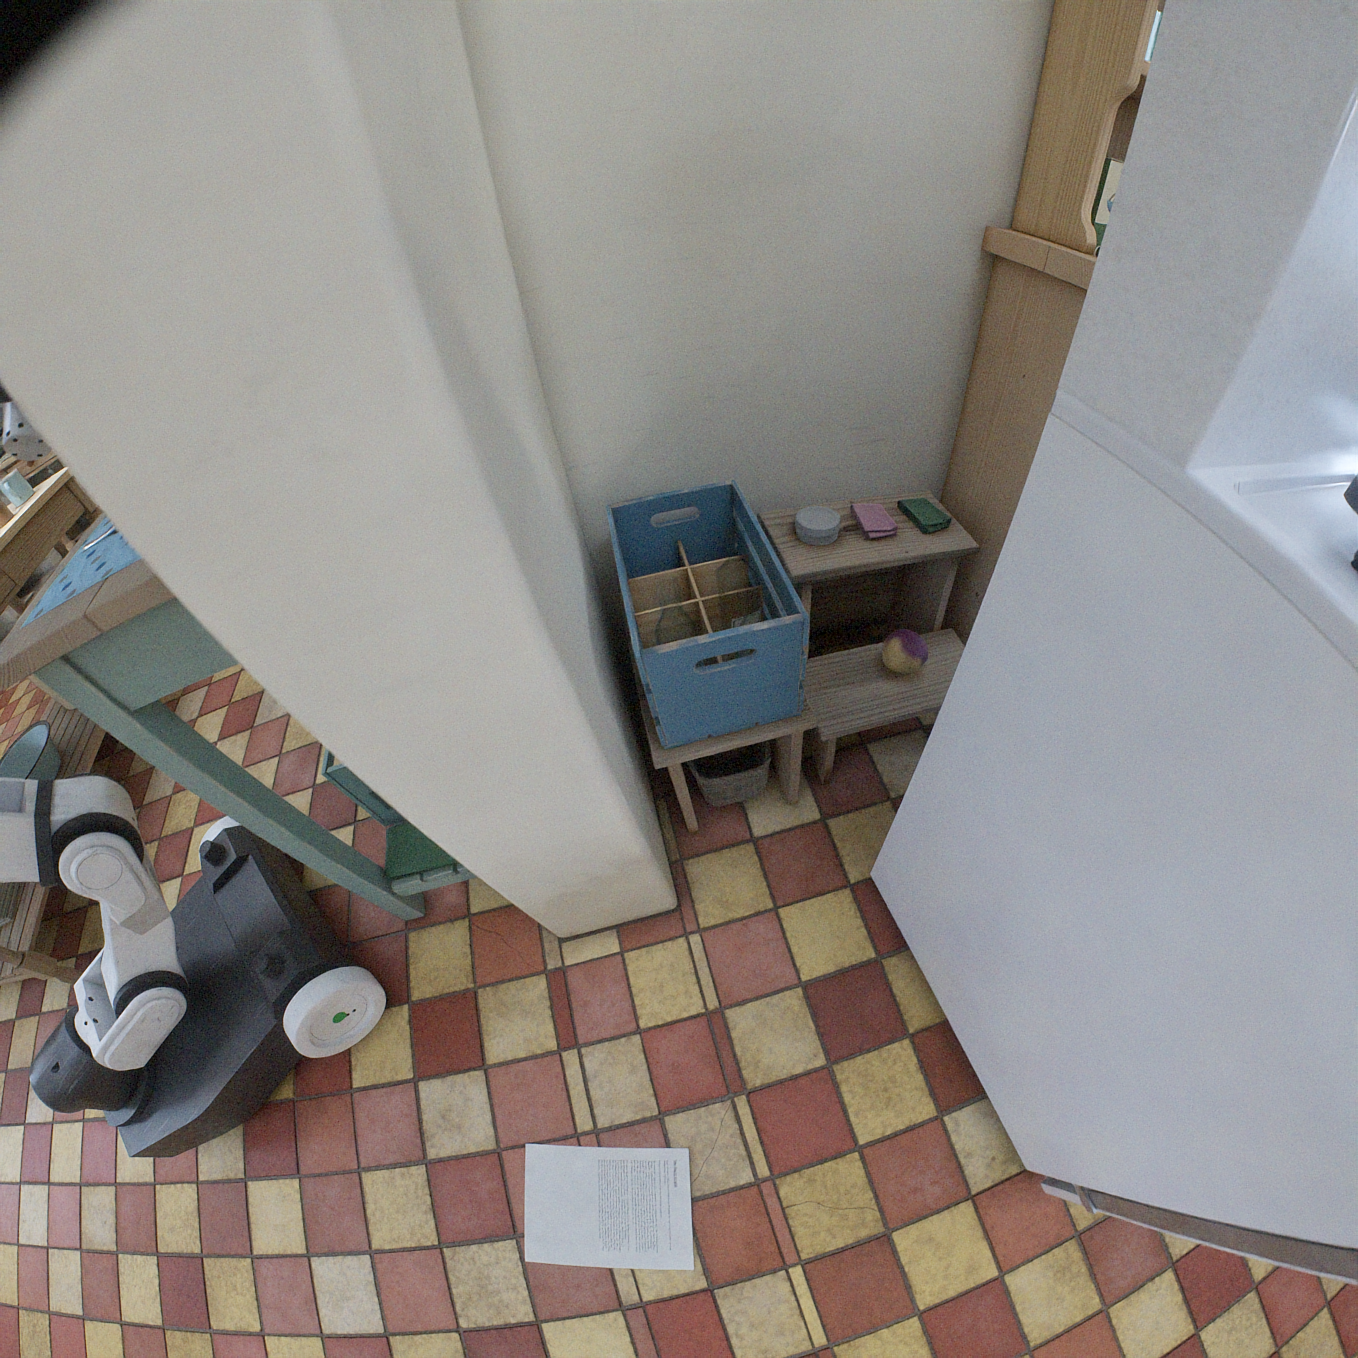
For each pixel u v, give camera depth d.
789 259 0.657
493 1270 0.674
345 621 0.327
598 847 0.727
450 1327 0.609
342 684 0.368
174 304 0.136
